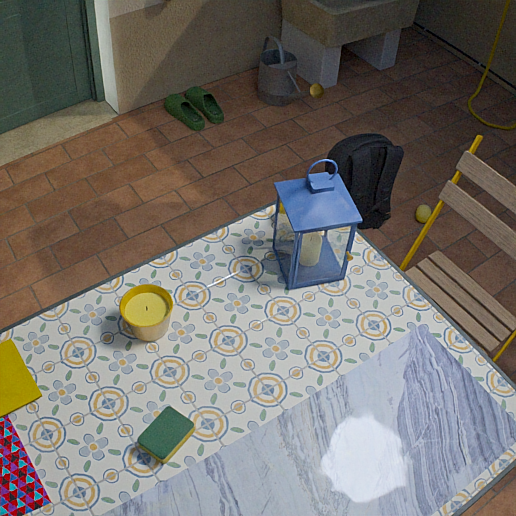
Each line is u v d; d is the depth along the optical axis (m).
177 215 2.528
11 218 2.490
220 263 1.403
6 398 1.137
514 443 1.120
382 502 1.045
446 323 1.313
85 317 1.293
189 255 1.416
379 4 2.841
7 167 2.705
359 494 1.056
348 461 1.100
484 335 1.633
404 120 3.026
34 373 1.196
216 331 1.284
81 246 2.402
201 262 1.403
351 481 1.073
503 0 3.012
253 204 2.583
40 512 1.004
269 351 1.256
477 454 1.106
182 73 3.021
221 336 1.276
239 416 1.158
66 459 1.079
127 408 1.158
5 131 2.851
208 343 1.264
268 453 1.108
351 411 1.170
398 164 2.193
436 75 3.339
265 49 3.043
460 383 1.213
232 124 2.934
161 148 2.803
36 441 1.098
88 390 1.179
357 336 1.286
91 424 1.131
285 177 2.699
